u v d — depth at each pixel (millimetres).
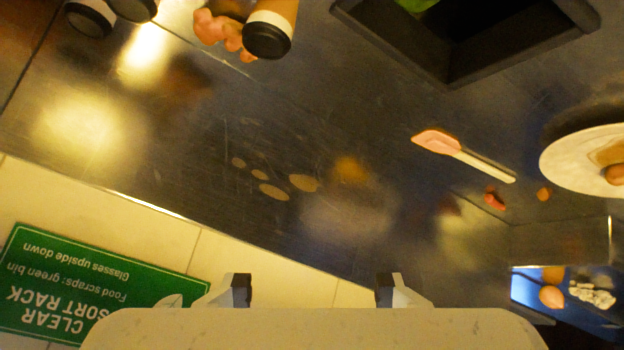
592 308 1392
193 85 804
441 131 891
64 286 652
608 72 643
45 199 664
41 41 683
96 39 673
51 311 638
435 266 1057
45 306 635
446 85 741
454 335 200
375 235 973
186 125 783
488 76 710
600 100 700
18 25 667
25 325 619
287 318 211
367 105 868
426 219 1069
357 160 984
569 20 585
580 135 754
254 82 875
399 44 694
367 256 950
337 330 203
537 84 701
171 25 781
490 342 195
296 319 210
